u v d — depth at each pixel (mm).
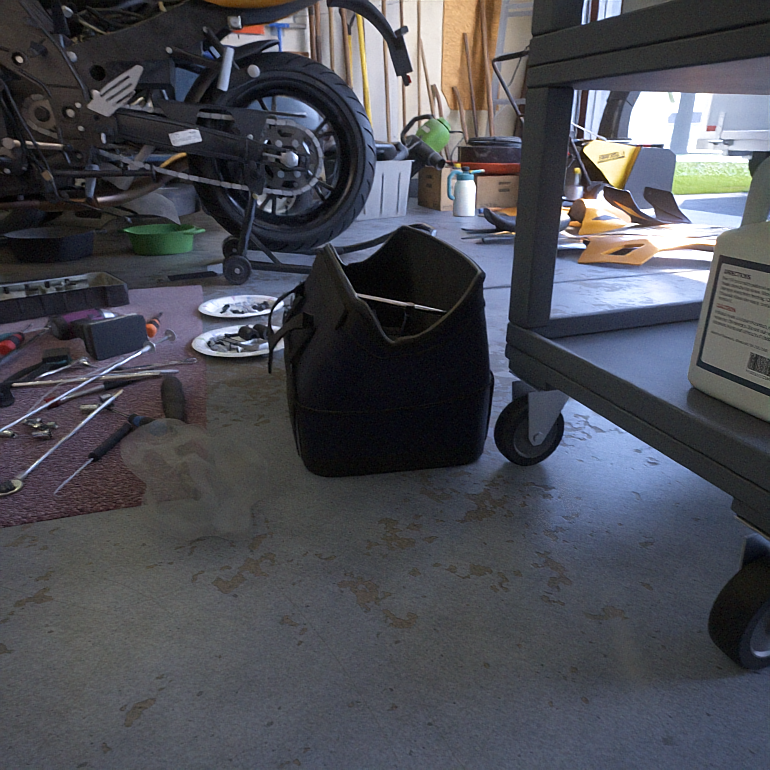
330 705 476
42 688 492
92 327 1174
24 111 1631
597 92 4084
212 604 580
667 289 1772
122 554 650
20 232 2310
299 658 519
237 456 850
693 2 466
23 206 1816
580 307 1588
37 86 1639
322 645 532
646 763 431
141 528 693
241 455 852
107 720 464
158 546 663
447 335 746
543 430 795
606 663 513
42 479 785
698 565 630
